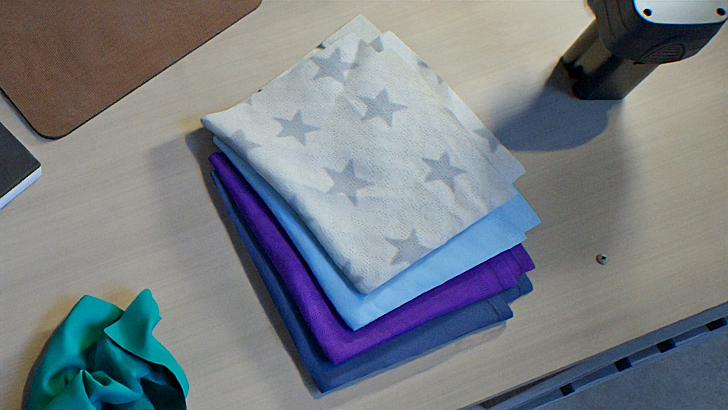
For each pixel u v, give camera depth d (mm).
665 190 559
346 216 525
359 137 546
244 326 527
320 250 522
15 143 538
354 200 531
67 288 531
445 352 525
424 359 524
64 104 562
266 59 579
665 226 552
